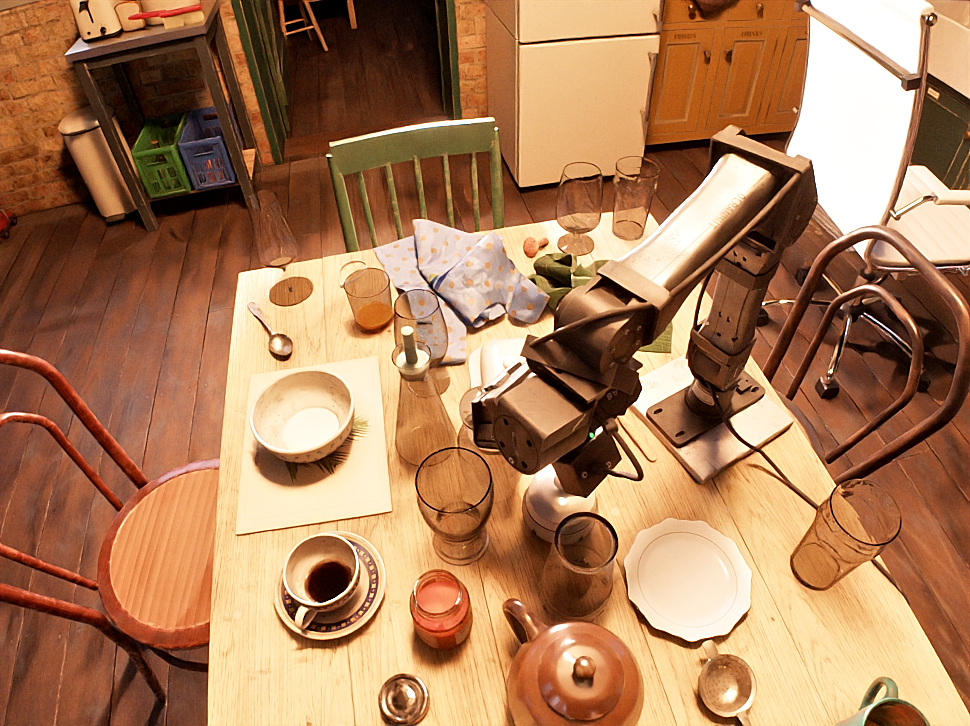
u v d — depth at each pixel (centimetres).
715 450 82.6
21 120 249.3
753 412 86.8
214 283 234.6
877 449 168.9
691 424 84.6
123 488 169.9
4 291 239.2
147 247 254.6
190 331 215.8
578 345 48.7
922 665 61.3
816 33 144.2
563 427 48.1
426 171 286.2
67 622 141.2
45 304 231.3
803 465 81.7
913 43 105.0
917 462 164.6
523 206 262.3
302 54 411.0
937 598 136.2
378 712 62.4
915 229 154.4
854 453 168.5
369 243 247.9
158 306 226.5
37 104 246.5
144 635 96.7
